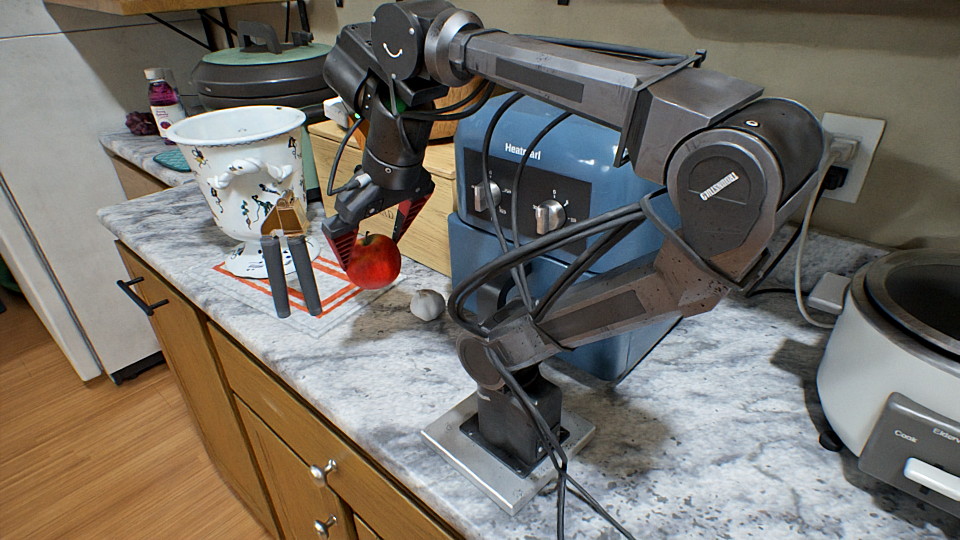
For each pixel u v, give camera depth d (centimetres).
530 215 60.2
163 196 121.7
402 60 42.0
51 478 167.9
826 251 78.1
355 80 47.8
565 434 57.7
